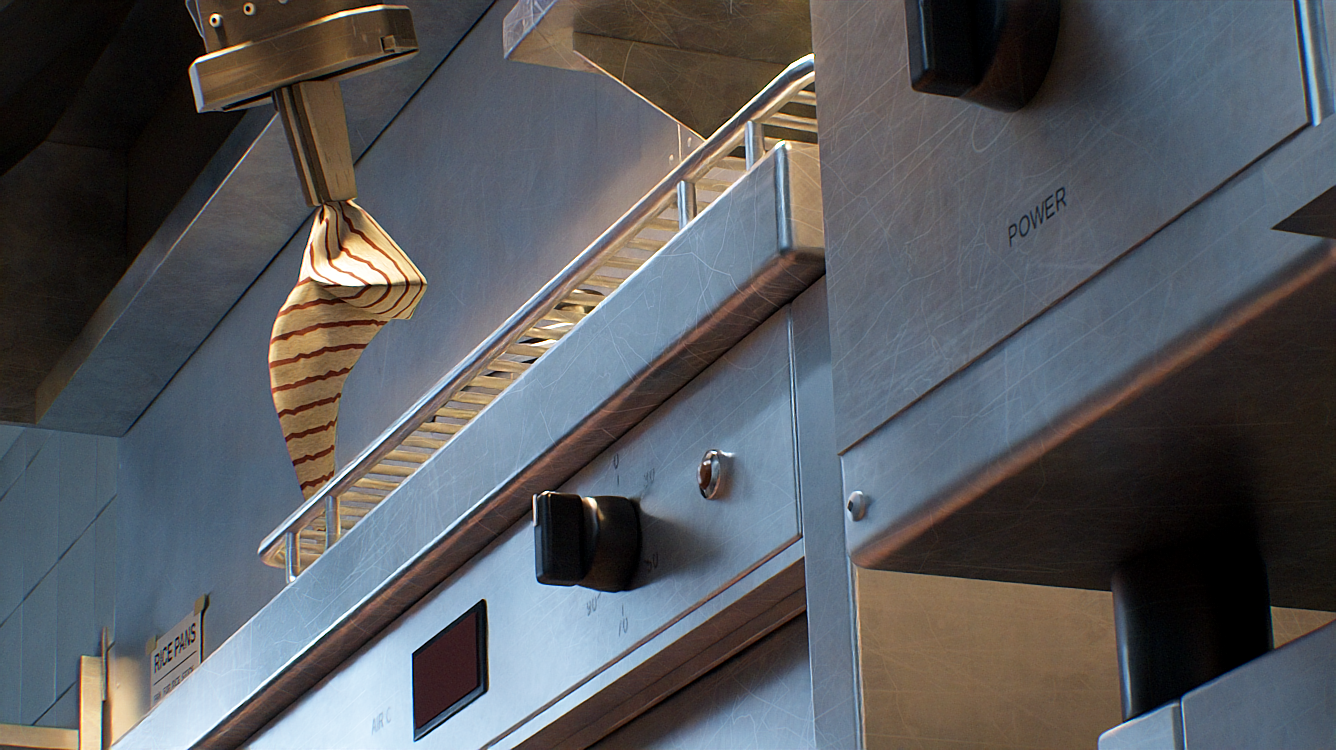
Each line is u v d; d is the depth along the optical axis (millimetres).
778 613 1109
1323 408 793
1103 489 841
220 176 3895
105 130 4707
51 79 4308
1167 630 881
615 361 1154
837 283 913
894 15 899
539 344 2168
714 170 2955
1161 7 777
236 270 4121
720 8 2500
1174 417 795
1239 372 769
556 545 1155
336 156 1757
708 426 1117
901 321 877
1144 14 783
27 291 4646
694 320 1099
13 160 4616
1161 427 801
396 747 1355
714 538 1104
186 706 1573
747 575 1081
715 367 1117
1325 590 930
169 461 4423
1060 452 814
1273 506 859
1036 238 818
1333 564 908
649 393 1146
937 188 867
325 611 1404
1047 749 1023
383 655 1380
